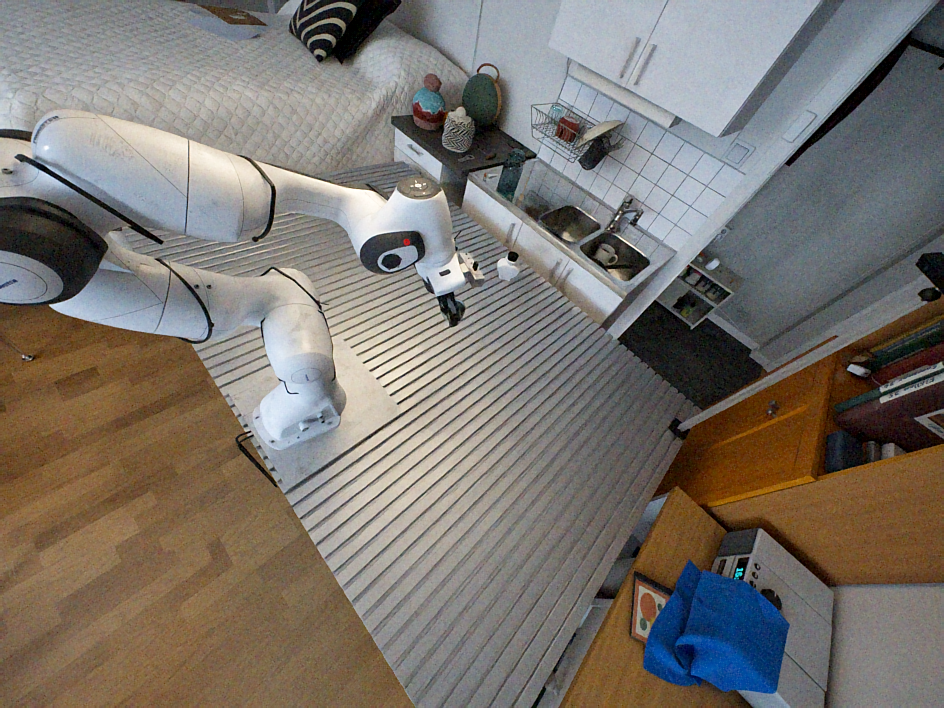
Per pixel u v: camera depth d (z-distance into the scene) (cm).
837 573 86.1
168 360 164.3
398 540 76.3
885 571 78.0
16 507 120.5
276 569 127.9
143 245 106.9
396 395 97.5
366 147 186.3
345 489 79.7
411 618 69.6
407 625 68.8
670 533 95.9
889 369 106.8
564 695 73.0
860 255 221.6
